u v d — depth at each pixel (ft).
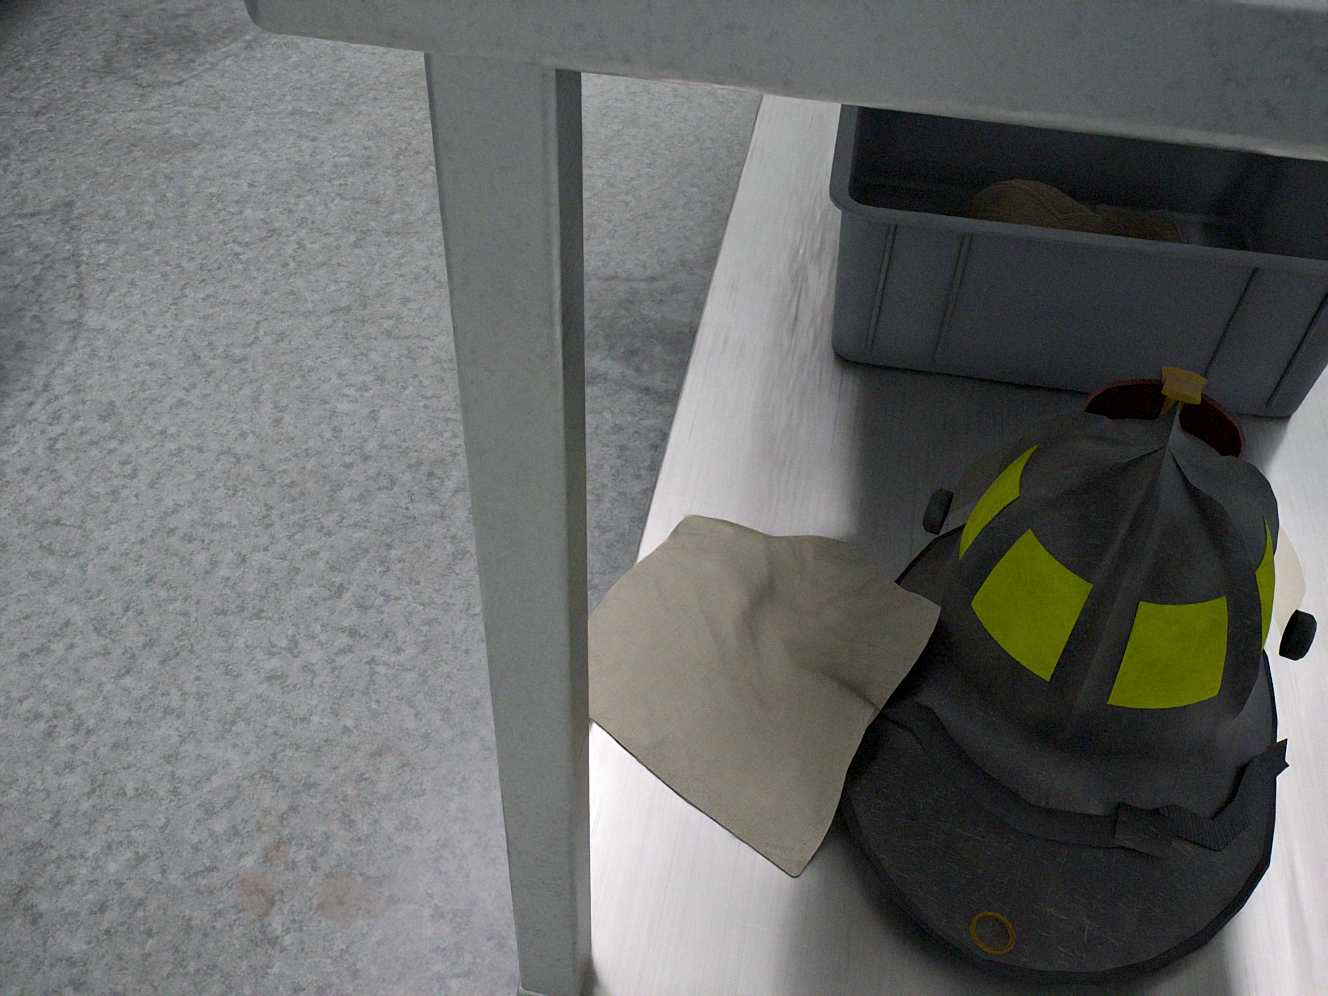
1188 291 3.387
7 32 6.811
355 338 5.101
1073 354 3.613
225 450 4.629
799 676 2.874
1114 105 0.900
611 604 3.128
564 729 1.785
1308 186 3.897
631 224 5.727
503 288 1.254
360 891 3.447
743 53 0.926
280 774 3.694
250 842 3.540
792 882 2.612
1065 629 2.474
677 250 5.596
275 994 3.246
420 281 5.381
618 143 6.213
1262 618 2.550
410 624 4.093
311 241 5.559
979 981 2.478
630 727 2.852
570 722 1.778
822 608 3.106
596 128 6.306
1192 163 4.250
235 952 3.320
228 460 4.593
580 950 2.319
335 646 4.023
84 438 4.651
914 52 0.901
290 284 5.338
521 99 1.105
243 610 4.113
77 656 3.967
